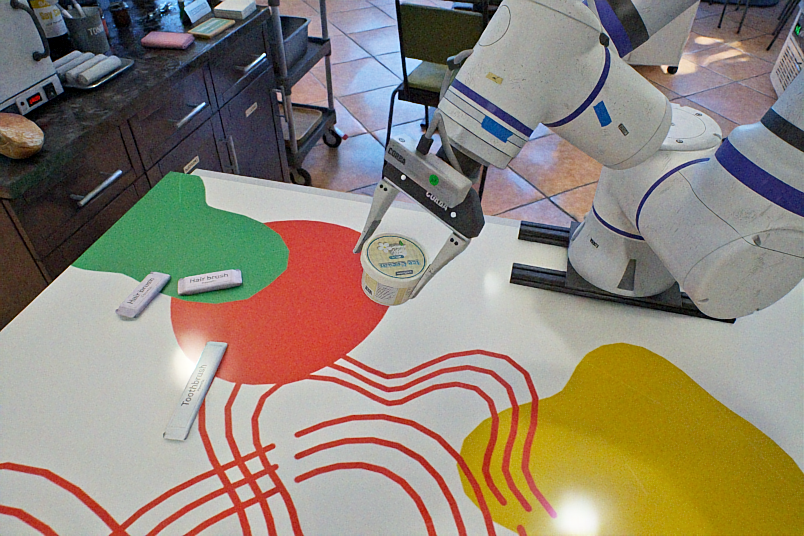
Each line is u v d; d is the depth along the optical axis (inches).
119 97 53.74
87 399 34.81
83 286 42.17
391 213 49.15
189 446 32.50
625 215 36.83
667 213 31.64
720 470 31.64
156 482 30.88
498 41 21.65
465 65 22.85
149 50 62.27
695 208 29.97
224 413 34.14
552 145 113.98
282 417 33.97
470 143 22.59
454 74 94.50
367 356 37.45
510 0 21.65
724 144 29.49
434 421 33.84
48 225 48.18
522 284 42.40
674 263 31.18
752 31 162.35
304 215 48.85
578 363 37.15
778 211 27.33
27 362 36.89
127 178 55.92
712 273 28.58
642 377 36.35
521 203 99.13
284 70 86.72
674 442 32.91
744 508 30.05
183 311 40.35
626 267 39.52
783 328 39.56
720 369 36.87
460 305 40.99
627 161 25.42
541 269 42.13
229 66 69.17
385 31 160.26
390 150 22.43
